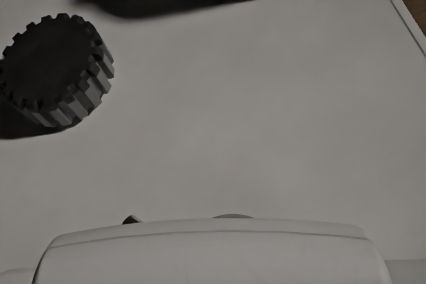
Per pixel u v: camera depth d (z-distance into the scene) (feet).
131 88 1.128
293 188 0.958
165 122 1.075
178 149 1.044
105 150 1.082
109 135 1.094
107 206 1.031
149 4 1.208
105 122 1.109
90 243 0.323
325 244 0.299
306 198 0.945
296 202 0.947
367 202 0.918
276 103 1.034
